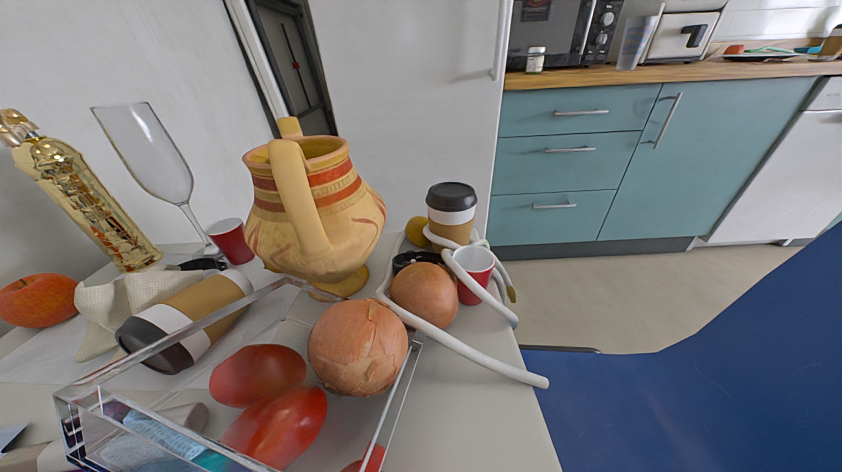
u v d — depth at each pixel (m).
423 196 1.102
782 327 0.354
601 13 0.960
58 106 0.395
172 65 0.588
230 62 0.775
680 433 0.424
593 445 0.426
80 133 0.420
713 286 1.274
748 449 0.365
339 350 0.167
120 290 0.273
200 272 0.312
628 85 0.944
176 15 0.603
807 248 0.341
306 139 0.291
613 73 0.887
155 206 0.535
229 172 0.750
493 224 1.289
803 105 0.996
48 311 0.297
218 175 0.708
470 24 0.771
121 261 0.376
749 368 0.381
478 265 0.314
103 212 0.343
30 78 0.367
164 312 0.242
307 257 0.238
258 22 0.846
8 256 0.340
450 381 0.240
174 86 0.590
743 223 1.304
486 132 0.955
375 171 1.032
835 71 0.895
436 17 0.760
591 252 1.476
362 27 0.769
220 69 0.733
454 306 0.252
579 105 0.980
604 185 1.178
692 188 1.197
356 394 0.176
